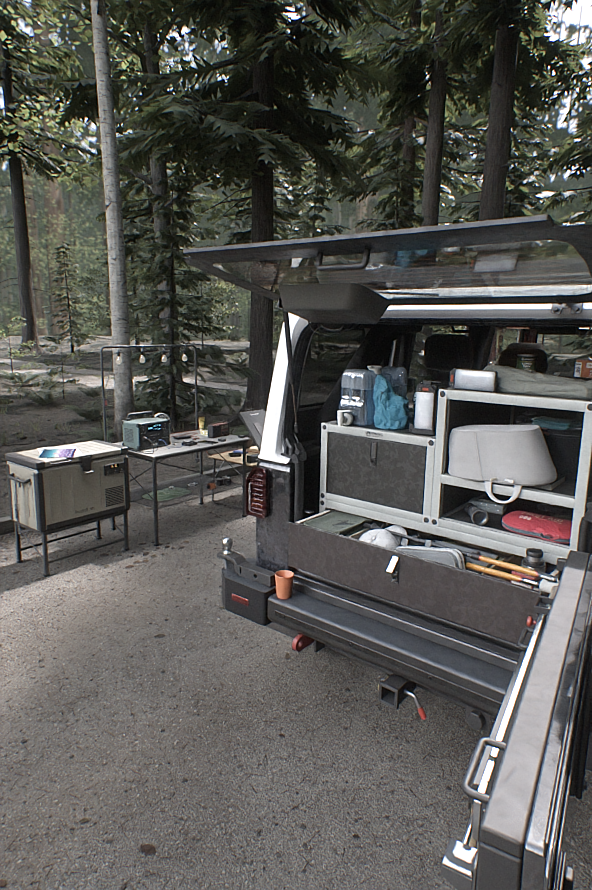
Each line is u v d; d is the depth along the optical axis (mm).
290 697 2847
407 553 2102
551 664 1048
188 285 9362
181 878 1938
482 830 712
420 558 2009
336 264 1596
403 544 2272
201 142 8681
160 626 3476
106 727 2627
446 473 2198
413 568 2026
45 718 2683
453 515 2285
